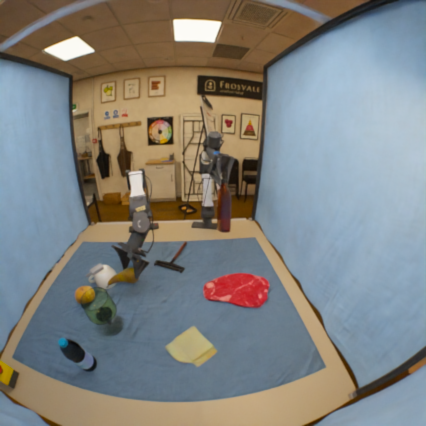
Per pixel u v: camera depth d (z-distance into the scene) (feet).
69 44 3.754
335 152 1.519
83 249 2.749
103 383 0.944
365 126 1.052
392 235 0.881
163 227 3.631
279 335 1.543
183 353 1.371
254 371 1.203
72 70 6.248
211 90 9.876
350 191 1.353
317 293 1.805
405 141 0.703
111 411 0.717
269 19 3.660
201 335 1.571
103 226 3.553
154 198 11.847
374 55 0.674
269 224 3.200
